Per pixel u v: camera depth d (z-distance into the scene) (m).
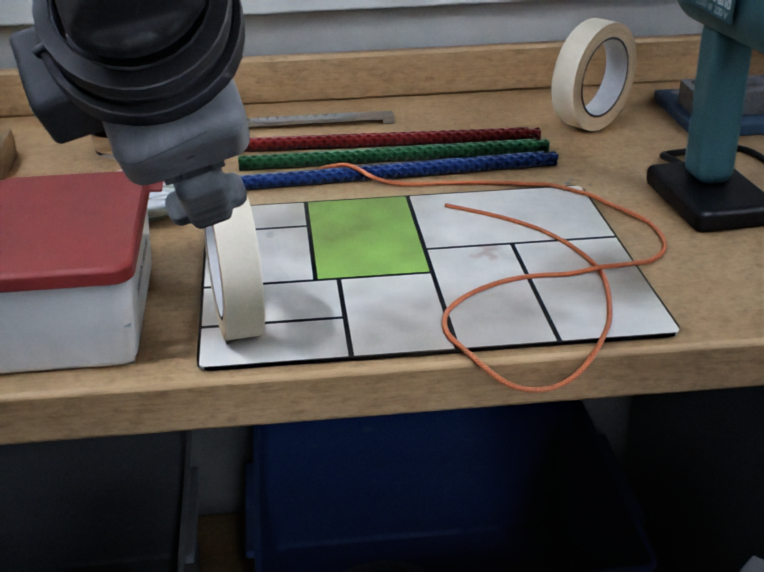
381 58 1.180
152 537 1.377
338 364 0.727
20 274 0.683
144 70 0.344
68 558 1.379
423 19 1.184
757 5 0.771
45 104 0.368
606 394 0.751
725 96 0.880
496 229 0.895
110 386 0.710
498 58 1.194
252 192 0.982
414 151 1.032
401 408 0.739
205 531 1.438
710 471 1.192
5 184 0.808
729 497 1.144
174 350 0.747
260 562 1.102
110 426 0.721
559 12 1.196
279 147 1.064
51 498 1.334
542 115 1.142
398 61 1.184
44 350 0.715
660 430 1.344
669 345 0.740
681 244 0.873
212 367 0.721
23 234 0.732
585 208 0.928
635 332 0.748
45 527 1.353
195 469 1.240
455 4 1.162
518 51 1.192
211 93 0.364
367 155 1.028
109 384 0.712
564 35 1.210
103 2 0.307
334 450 1.345
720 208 0.884
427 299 0.795
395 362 0.728
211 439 1.426
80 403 0.710
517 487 1.401
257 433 1.295
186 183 0.408
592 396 0.750
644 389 0.752
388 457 1.358
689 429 1.246
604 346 0.740
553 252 0.857
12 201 0.781
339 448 1.344
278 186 0.986
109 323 0.709
